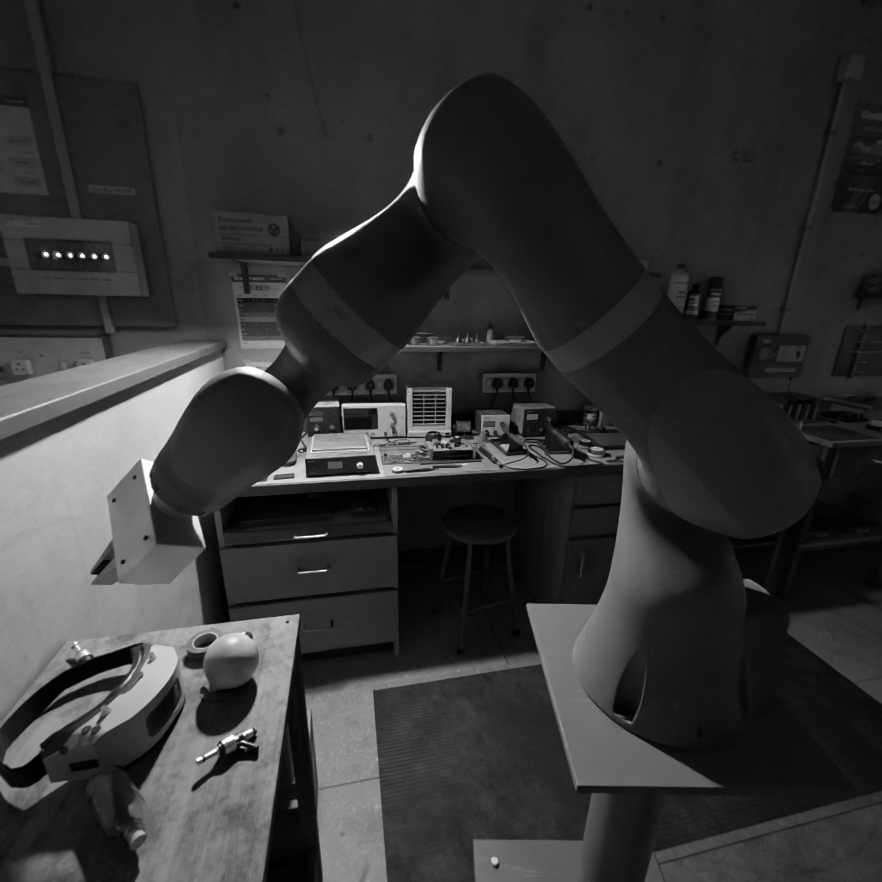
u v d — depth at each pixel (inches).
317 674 64.11
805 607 81.48
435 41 63.69
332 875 41.80
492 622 75.50
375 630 64.80
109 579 23.67
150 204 61.96
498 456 66.77
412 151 67.43
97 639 29.72
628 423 18.95
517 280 16.85
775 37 73.44
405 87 64.67
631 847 28.18
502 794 49.02
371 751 53.38
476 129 13.88
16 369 62.83
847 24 75.26
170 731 23.59
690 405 17.39
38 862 18.04
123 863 18.08
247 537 56.09
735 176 79.45
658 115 73.37
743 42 72.62
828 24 74.59
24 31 54.48
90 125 57.96
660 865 43.21
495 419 75.45
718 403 17.16
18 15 53.94
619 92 71.01
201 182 63.05
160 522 21.24
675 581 21.81
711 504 18.09
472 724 57.08
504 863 42.58
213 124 61.27
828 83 77.74
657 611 21.92
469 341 71.55
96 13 55.34
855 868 43.39
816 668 67.52
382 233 18.06
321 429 68.61
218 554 63.81
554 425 77.24
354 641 64.62
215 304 68.26
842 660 69.30
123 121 58.54
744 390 17.31
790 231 85.19
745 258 84.96
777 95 76.51
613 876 29.40
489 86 13.99
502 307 77.92
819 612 80.23
